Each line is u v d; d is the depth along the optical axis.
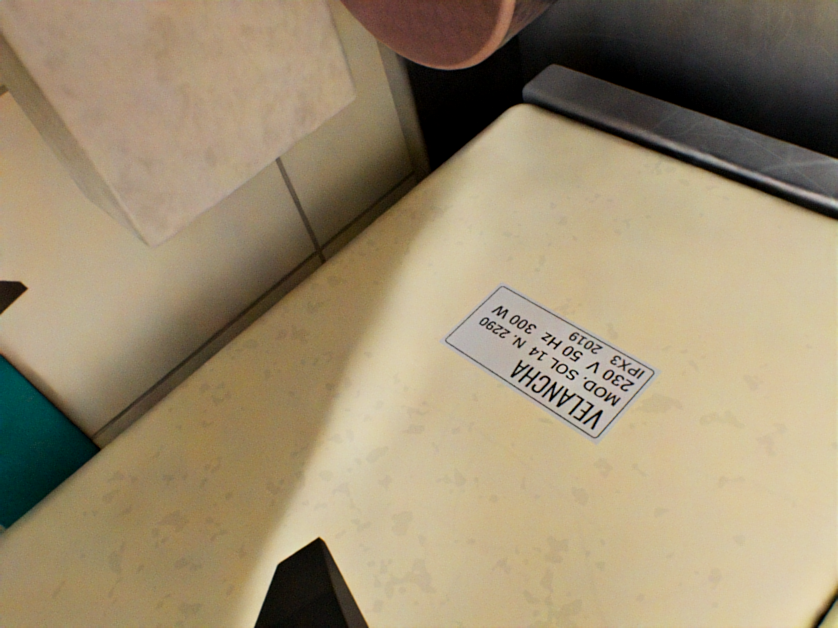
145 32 0.232
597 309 0.279
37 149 0.279
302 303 0.311
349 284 0.313
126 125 0.241
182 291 0.353
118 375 0.350
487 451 0.252
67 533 0.266
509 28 0.187
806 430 0.234
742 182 0.312
